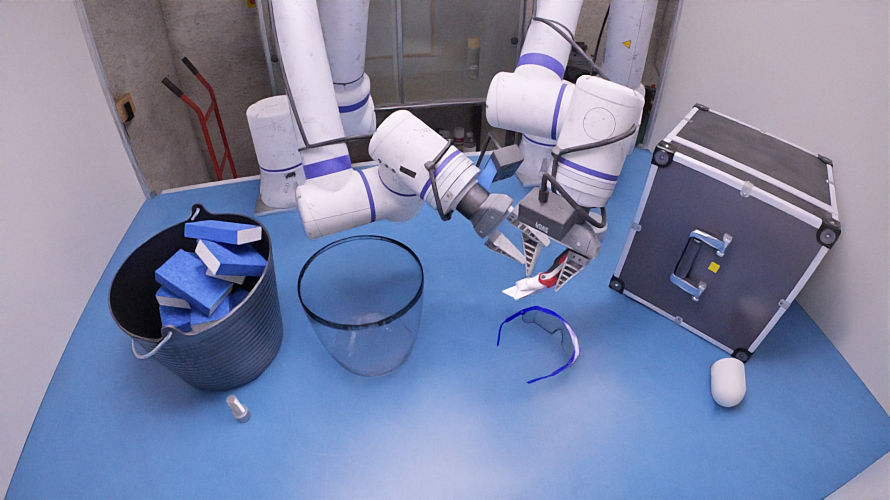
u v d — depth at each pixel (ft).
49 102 2.479
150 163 5.757
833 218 1.769
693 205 2.312
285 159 3.607
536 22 2.223
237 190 4.186
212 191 4.187
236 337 2.090
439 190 2.079
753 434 2.078
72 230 2.787
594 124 1.663
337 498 1.931
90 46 2.944
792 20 2.492
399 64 5.704
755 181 2.055
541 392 2.437
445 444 2.189
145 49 5.496
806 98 2.559
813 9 2.270
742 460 1.962
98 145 3.205
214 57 6.810
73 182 2.825
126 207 3.690
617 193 4.134
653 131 4.775
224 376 2.232
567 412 2.323
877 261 2.122
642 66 3.163
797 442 1.983
